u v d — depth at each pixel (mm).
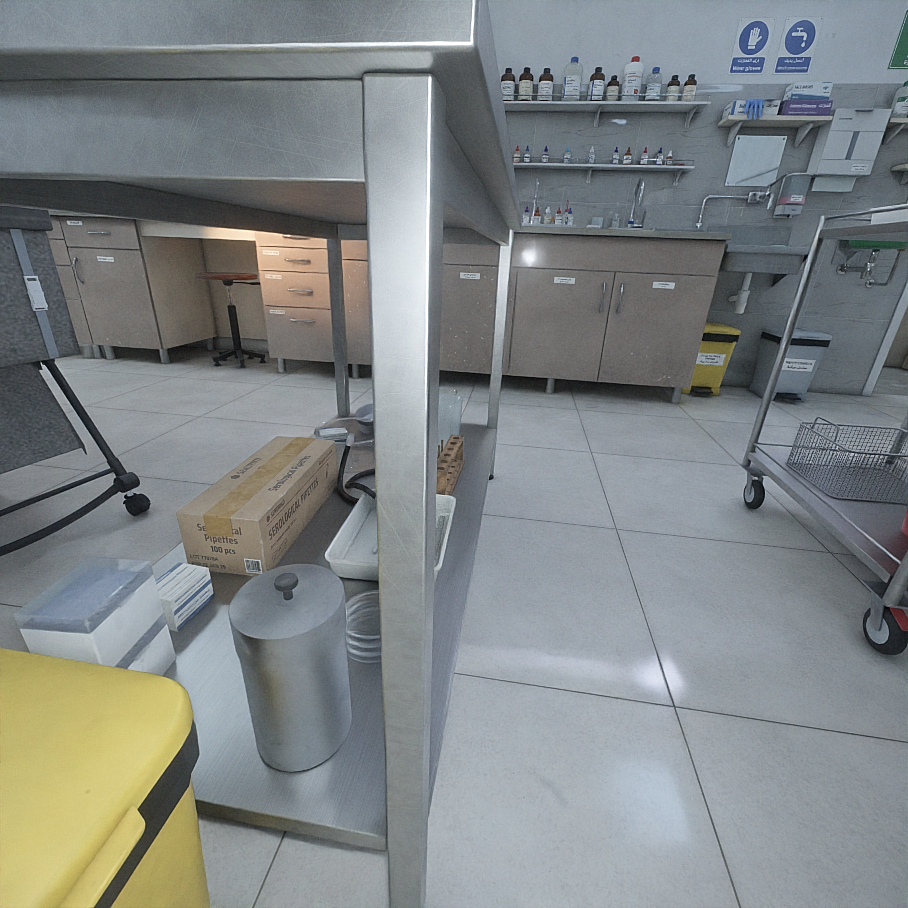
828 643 986
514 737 764
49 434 1228
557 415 2364
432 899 568
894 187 2578
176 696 366
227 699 590
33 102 247
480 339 2646
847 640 997
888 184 2576
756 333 2968
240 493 843
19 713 336
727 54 2463
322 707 490
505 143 391
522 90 2563
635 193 2705
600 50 2533
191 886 409
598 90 2513
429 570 335
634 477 1714
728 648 962
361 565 788
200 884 427
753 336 2978
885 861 624
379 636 697
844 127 2419
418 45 189
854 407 2734
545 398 2646
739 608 1077
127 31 201
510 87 2572
